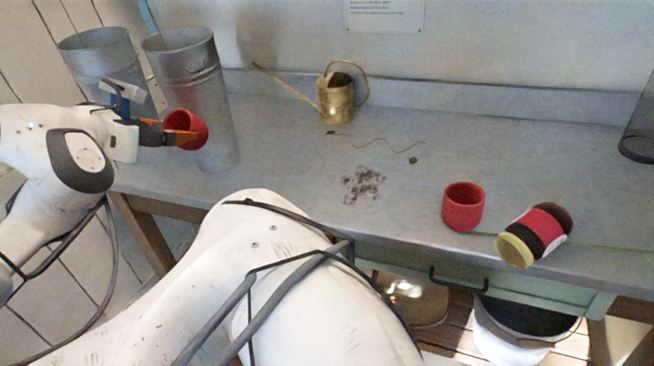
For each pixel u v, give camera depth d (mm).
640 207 815
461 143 1047
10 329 1101
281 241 295
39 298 1162
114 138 652
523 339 1086
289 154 1088
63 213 590
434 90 1146
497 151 1005
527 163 957
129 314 265
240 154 1112
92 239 1294
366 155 1049
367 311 250
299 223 320
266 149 1118
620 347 1222
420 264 882
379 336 237
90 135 604
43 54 1059
